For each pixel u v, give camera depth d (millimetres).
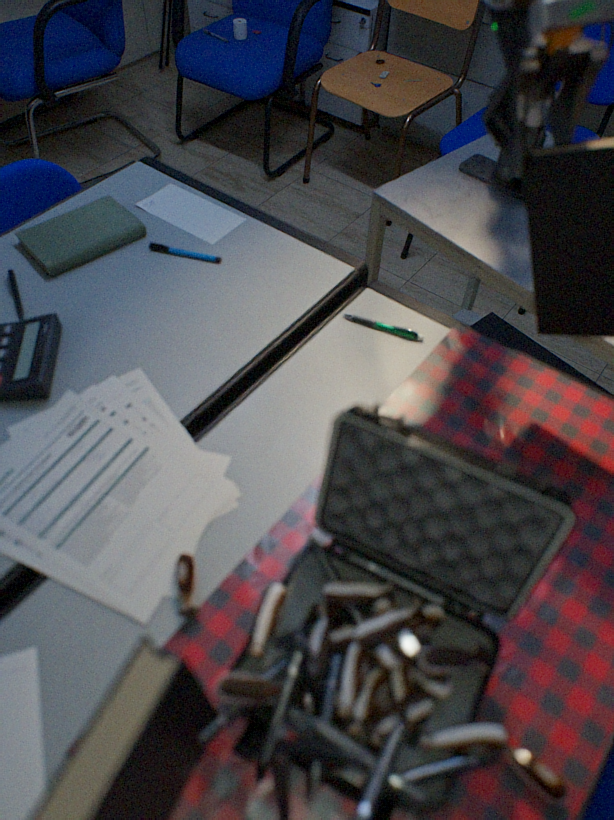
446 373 970
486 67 2385
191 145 2791
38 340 955
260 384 956
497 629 724
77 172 2644
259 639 624
